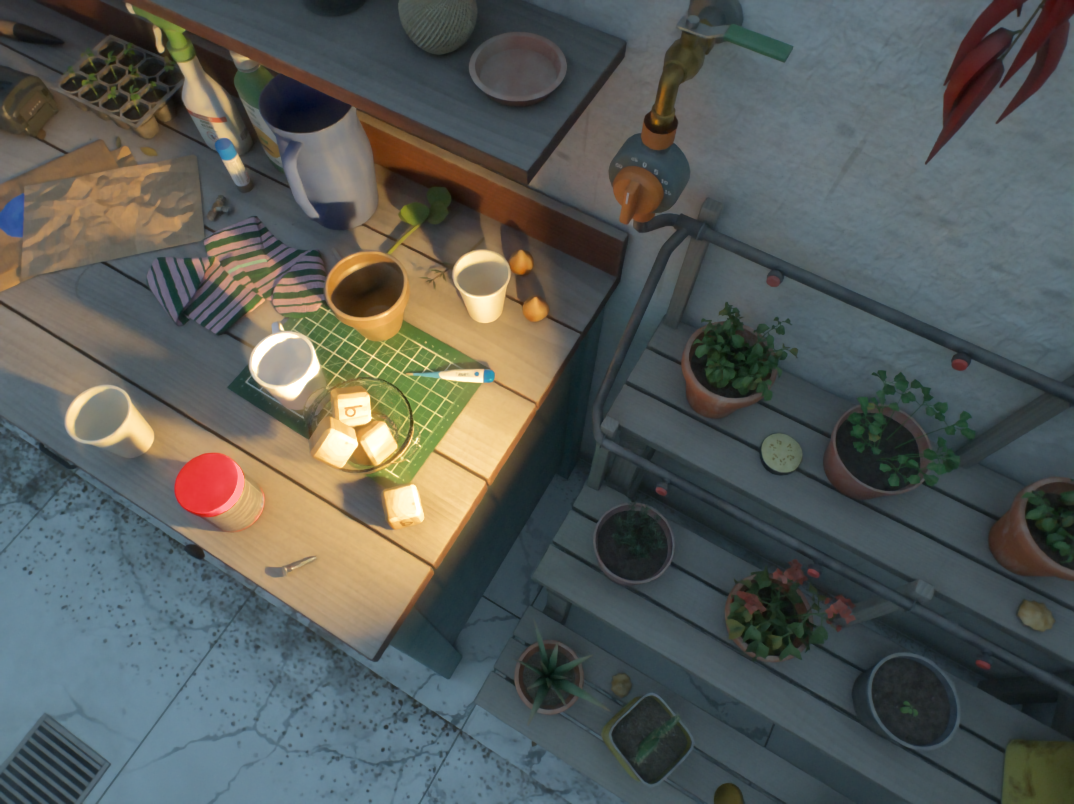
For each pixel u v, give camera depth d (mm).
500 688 1310
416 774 1550
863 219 780
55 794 1534
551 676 1213
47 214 1125
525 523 1681
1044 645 887
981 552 936
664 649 1112
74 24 1320
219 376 1005
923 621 1562
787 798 1234
